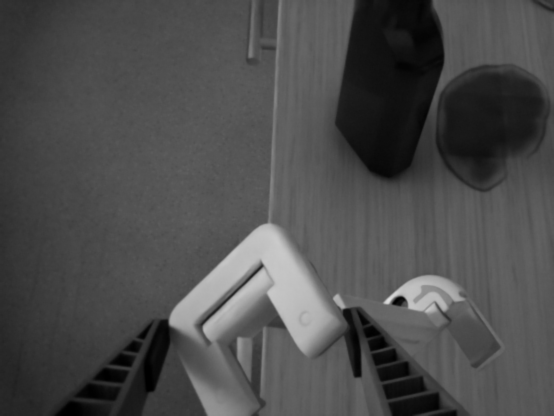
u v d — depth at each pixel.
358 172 0.535
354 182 0.532
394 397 0.183
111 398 0.185
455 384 0.481
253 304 0.220
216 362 0.219
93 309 1.399
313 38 0.578
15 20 1.634
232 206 1.524
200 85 1.632
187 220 1.498
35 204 1.467
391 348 0.204
